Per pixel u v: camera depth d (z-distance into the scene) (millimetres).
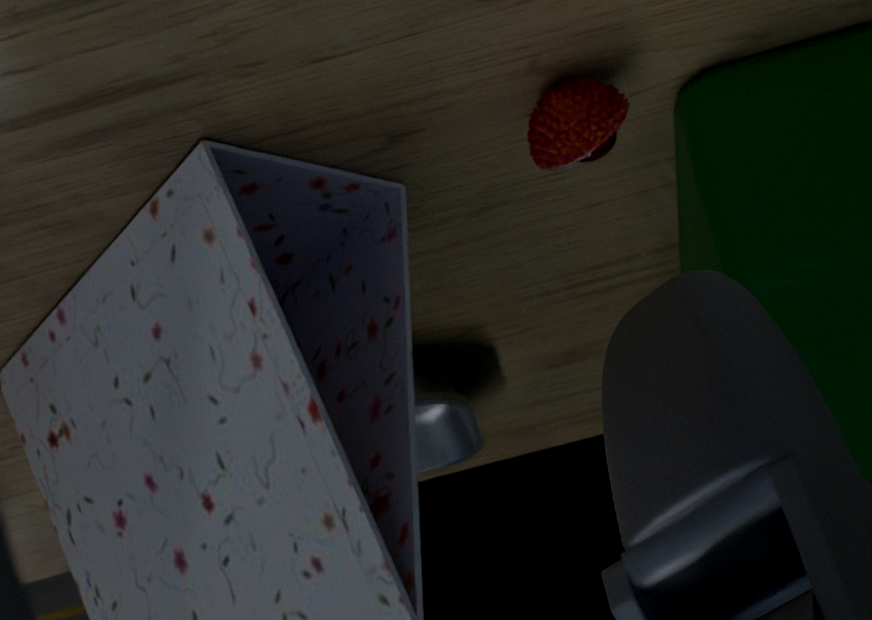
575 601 1075
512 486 1112
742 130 445
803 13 444
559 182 511
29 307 513
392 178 483
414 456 429
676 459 137
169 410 470
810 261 421
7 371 548
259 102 425
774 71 452
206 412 455
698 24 437
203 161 436
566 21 421
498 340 635
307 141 451
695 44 447
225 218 432
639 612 138
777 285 420
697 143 453
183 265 451
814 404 141
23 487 677
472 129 465
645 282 610
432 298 579
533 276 580
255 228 489
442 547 1068
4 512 703
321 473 417
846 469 136
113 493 504
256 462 439
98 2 369
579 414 752
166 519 482
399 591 400
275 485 434
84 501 520
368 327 475
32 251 477
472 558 1070
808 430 136
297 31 398
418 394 604
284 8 387
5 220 456
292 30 397
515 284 584
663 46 444
